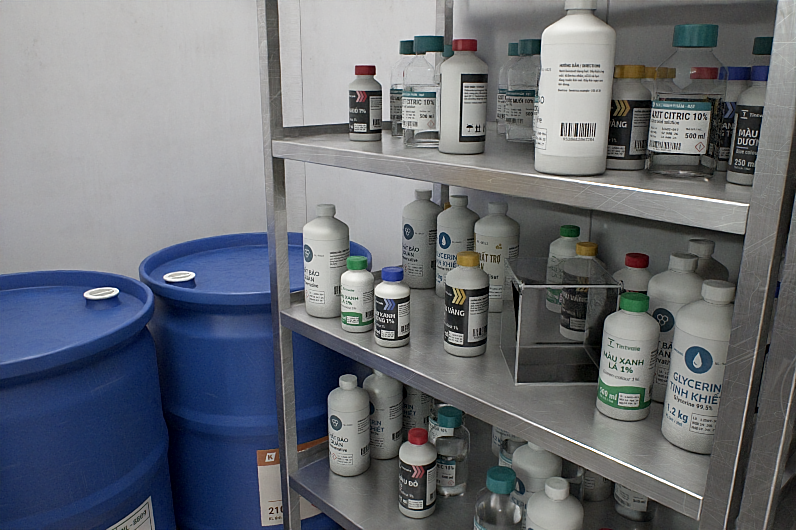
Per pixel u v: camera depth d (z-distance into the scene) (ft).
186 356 5.017
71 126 5.557
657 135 2.678
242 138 6.682
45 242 5.607
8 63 5.138
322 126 4.486
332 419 4.698
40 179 5.477
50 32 5.295
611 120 2.879
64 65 5.419
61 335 4.302
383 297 3.782
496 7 4.932
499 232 4.274
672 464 2.709
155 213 6.224
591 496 4.489
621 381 3.000
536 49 3.859
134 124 5.916
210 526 5.411
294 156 3.991
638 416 3.040
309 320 4.279
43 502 3.900
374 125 4.039
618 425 3.014
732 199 2.254
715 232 4.081
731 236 4.015
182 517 5.572
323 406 5.266
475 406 3.281
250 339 4.890
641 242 4.453
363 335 4.040
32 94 5.302
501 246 4.299
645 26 4.150
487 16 5.006
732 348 2.300
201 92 6.283
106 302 4.810
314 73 6.649
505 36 4.924
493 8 4.953
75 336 4.294
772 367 2.213
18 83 5.216
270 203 4.276
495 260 4.326
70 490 3.989
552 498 3.492
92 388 4.005
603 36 2.580
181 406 5.195
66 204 5.661
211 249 6.359
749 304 2.230
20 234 5.459
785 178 2.080
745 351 2.269
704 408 2.717
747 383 2.285
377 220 6.377
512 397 3.275
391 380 4.907
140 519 4.476
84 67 5.528
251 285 5.338
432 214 4.764
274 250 4.348
